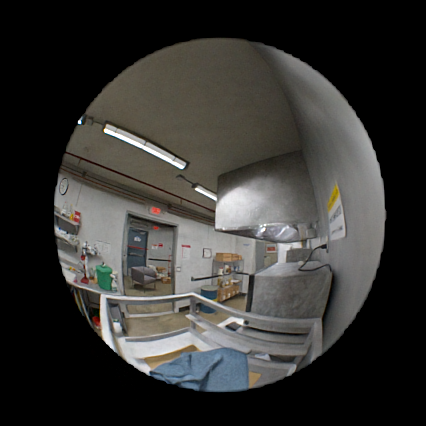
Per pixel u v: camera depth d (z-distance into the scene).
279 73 0.224
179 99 0.571
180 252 2.772
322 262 0.548
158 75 0.310
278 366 0.136
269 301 0.395
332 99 0.061
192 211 3.236
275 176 1.090
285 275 0.404
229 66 0.319
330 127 0.150
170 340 0.346
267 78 0.360
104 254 1.325
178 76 0.370
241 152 1.162
